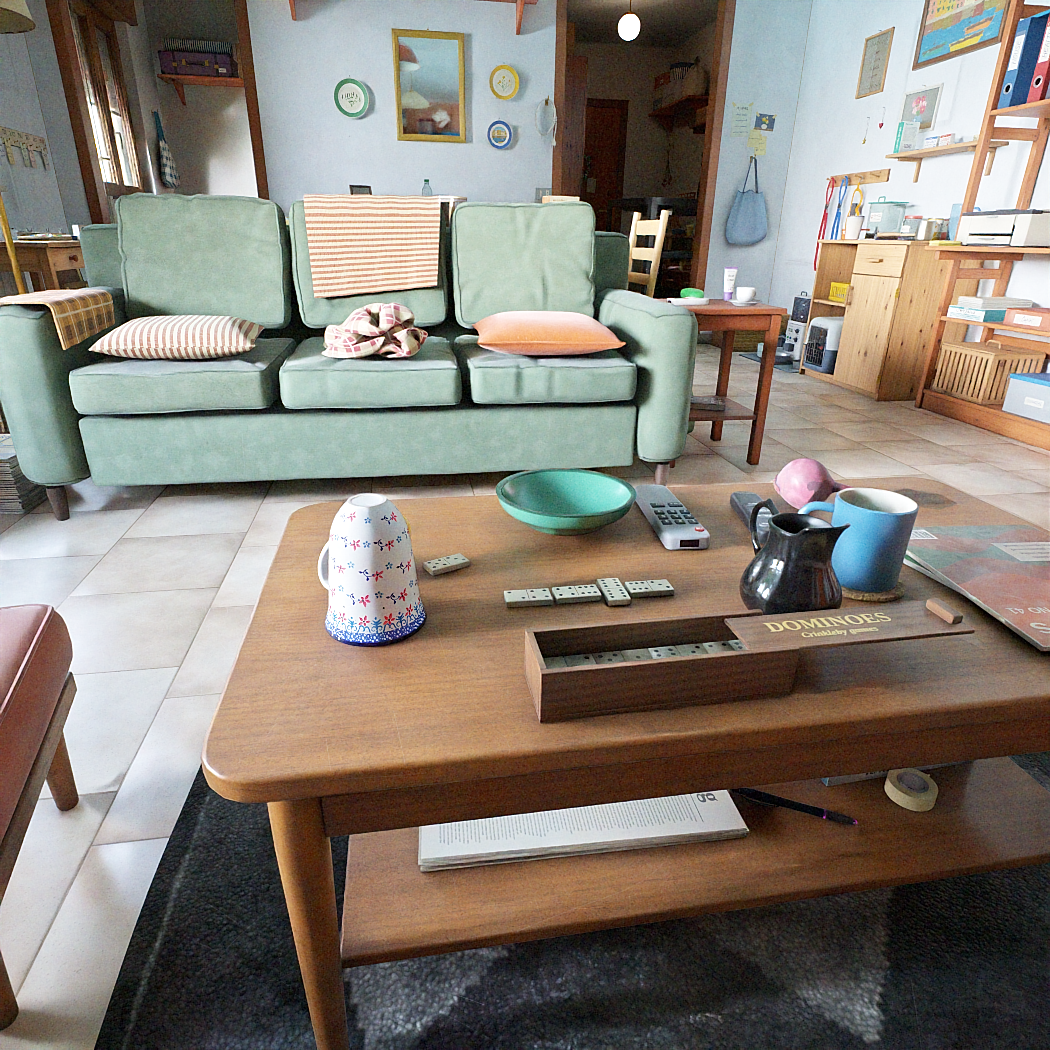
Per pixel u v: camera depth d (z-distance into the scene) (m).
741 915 0.855
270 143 4.512
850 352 3.789
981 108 3.417
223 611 1.528
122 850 0.937
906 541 0.716
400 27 4.387
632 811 0.792
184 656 1.366
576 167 6.259
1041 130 3.049
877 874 0.739
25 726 0.739
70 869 0.907
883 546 0.710
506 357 2.041
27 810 0.762
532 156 4.799
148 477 1.948
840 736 0.556
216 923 0.834
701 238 5.200
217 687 1.274
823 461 2.632
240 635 1.439
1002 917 0.857
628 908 0.697
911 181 3.904
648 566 0.798
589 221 2.372
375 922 0.679
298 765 0.492
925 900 0.878
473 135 4.689
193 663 1.343
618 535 0.879
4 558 1.757
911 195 3.910
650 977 0.781
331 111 4.500
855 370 3.755
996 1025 0.739
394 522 0.621
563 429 2.098
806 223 4.924
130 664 1.337
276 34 4.295
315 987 0.622
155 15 6.184
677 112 7.669
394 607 0.633
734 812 0.792
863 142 4.268
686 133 7.557
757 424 2.514
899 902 0.875
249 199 2.189
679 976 0.783
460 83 4.544
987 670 0.614
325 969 0.615
